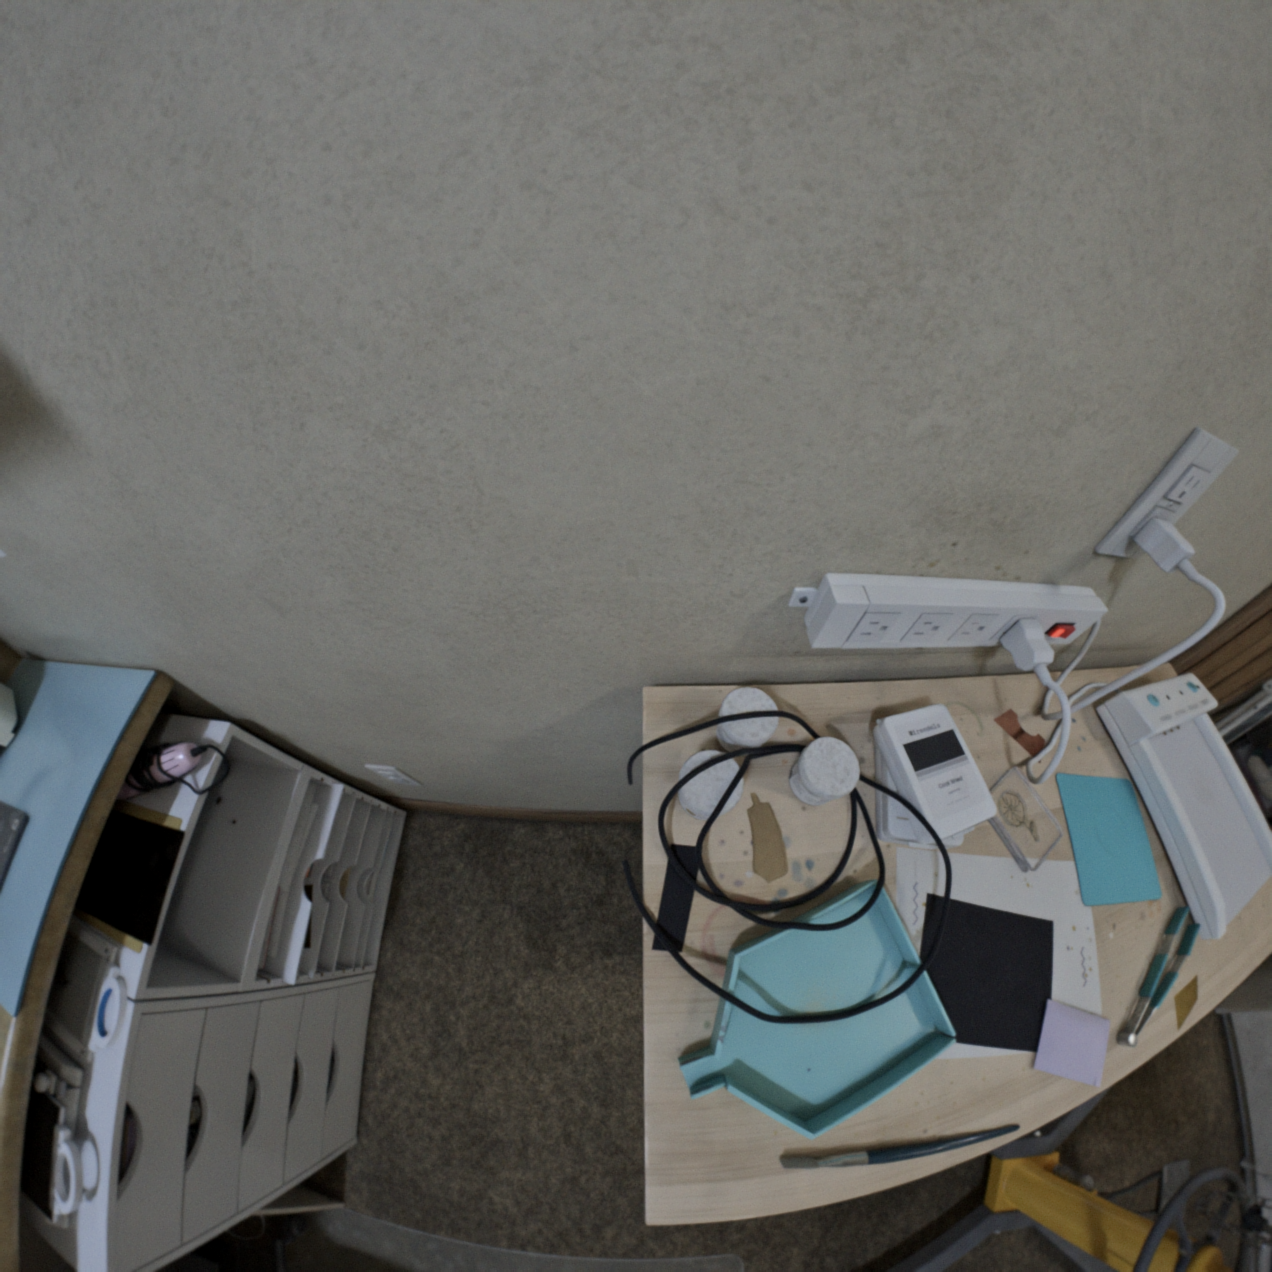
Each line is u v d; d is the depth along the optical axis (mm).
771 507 212
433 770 643
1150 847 227
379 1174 415
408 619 290
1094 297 101
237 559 225
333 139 70
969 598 241
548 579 258
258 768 584
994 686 344
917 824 243
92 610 260
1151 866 216
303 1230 279
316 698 415
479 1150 485
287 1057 394
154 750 370
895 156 82
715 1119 159
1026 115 59
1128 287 92
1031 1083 143
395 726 476
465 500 204
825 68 64
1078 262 92
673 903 243
